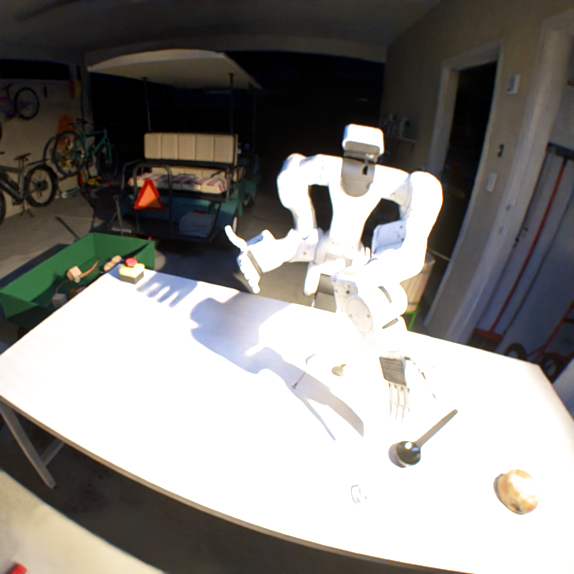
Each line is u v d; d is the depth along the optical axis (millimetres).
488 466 399
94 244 2284
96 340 870
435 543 315
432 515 360
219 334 881
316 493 459
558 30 517
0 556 823
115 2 2613
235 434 594
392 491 427
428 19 1692
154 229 2750
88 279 2006
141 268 1147
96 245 2281
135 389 712
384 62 3196
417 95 2232
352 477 472
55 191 4872
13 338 1967
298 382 705
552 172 867
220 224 2791
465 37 1207
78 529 958
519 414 476
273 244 895
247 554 859
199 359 796
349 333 851
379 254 624
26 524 953
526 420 454
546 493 296
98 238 2240
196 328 908
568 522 233
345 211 916
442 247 2468
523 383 553
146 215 3052
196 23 3442
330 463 508
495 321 1365
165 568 835
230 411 647
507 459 393
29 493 1073
